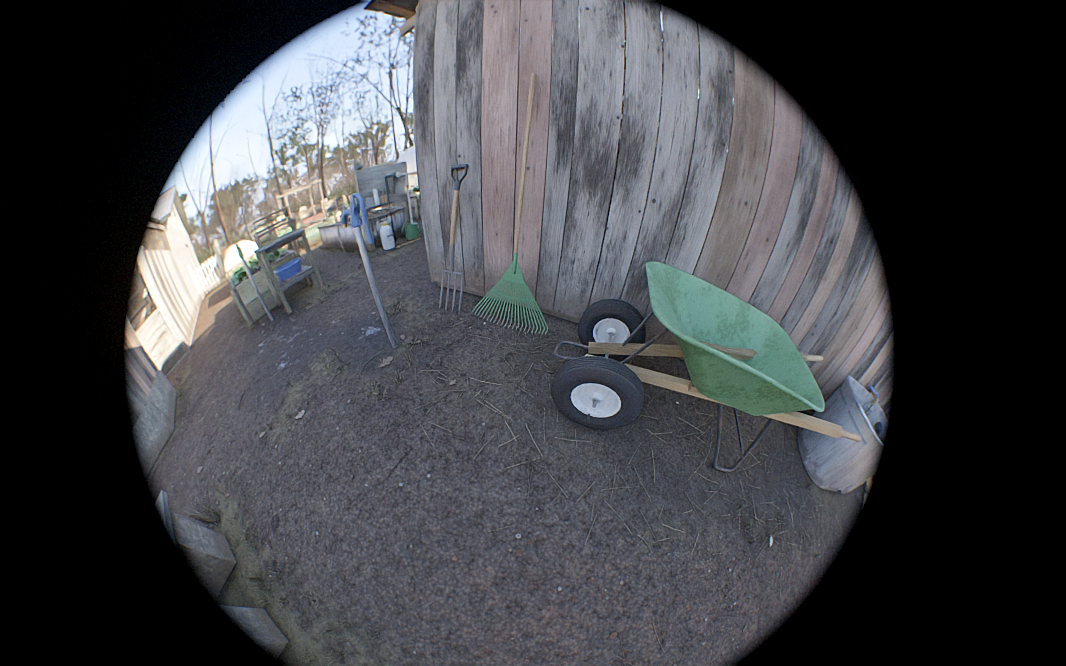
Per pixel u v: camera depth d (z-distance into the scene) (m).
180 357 1.144
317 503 0.665
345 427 0.960
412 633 0.369
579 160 0.906
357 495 0.734
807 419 0.417
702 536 0.580
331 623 0.303
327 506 0.668
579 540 0.663
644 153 0.735
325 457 0.829
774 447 0.794
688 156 0.631
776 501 0.559
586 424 1.000
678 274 0.904
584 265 1.299
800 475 0.594
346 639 0.272
